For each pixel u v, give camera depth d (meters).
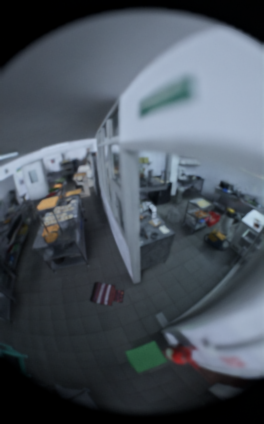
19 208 2.193
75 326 1.005
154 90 0.296
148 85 0.310
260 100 0.068
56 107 0.481
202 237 2.862
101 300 1.493
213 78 0.115
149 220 2.093
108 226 3.191
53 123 0.821
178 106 0.246
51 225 1.831
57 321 0.965
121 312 1.371
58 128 1.107
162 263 2.233
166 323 1.224
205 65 0.101
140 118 0.439
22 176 3.165
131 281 1.878
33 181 3.592
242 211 3.526
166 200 4.226
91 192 5.281
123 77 0.331
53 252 1.651
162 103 0.286
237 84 0.083
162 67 0.201
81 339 0.842
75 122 1.081
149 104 0.346
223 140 0.181
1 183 1.596
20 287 1.157
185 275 1.972
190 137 0.247
